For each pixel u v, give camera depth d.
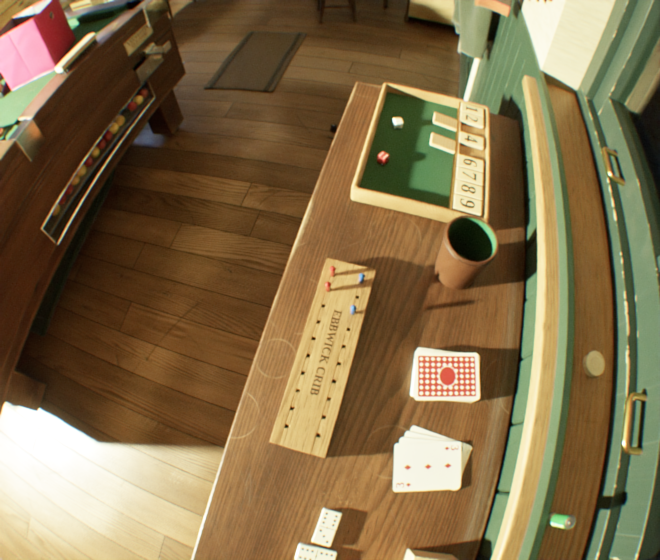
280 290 0.562
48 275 1.248
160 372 1.425
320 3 2.304
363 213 0.613
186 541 1.149
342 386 0.483
